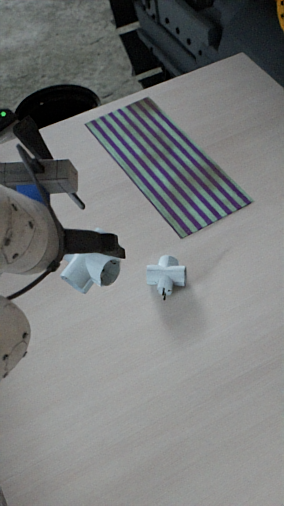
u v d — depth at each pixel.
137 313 0.985
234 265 1.035
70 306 1.002
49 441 0.858
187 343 0.944
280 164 1.185
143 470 0.824
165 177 1.177
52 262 0.454
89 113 1.321
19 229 0.373
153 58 2.590
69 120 1.310
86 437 0.858
